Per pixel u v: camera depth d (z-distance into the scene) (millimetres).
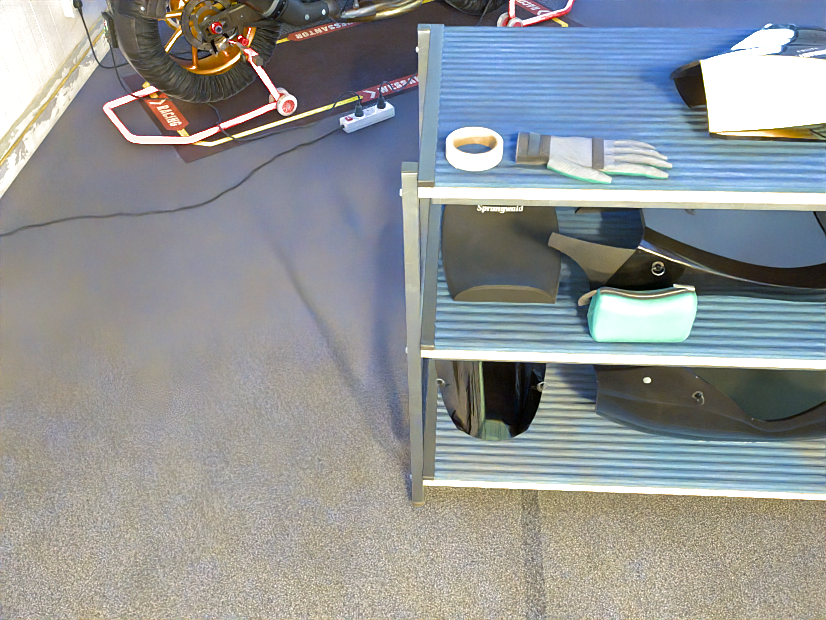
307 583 1712
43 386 2137
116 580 1725
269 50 3115
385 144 2984
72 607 1682
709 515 1813
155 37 2834
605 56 1472
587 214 1724
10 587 1718
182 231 2620
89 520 1835
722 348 1423
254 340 2248
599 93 1375
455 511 1833
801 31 1391
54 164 2927
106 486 1901
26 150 2934
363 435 1997
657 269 1446
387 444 1975
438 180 1194
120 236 2607
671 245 1439
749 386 1901
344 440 1987
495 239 1648
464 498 1858
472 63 1459
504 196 1197
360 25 3737
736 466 1743
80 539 1799
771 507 1825
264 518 1830
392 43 3593
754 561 1729
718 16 3743
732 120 1210
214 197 2743
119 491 1890
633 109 1328
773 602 1661
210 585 1712
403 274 2442
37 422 2047
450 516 1824
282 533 1801
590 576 1711
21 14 2932
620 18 3748
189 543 1787
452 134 1235
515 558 1745
